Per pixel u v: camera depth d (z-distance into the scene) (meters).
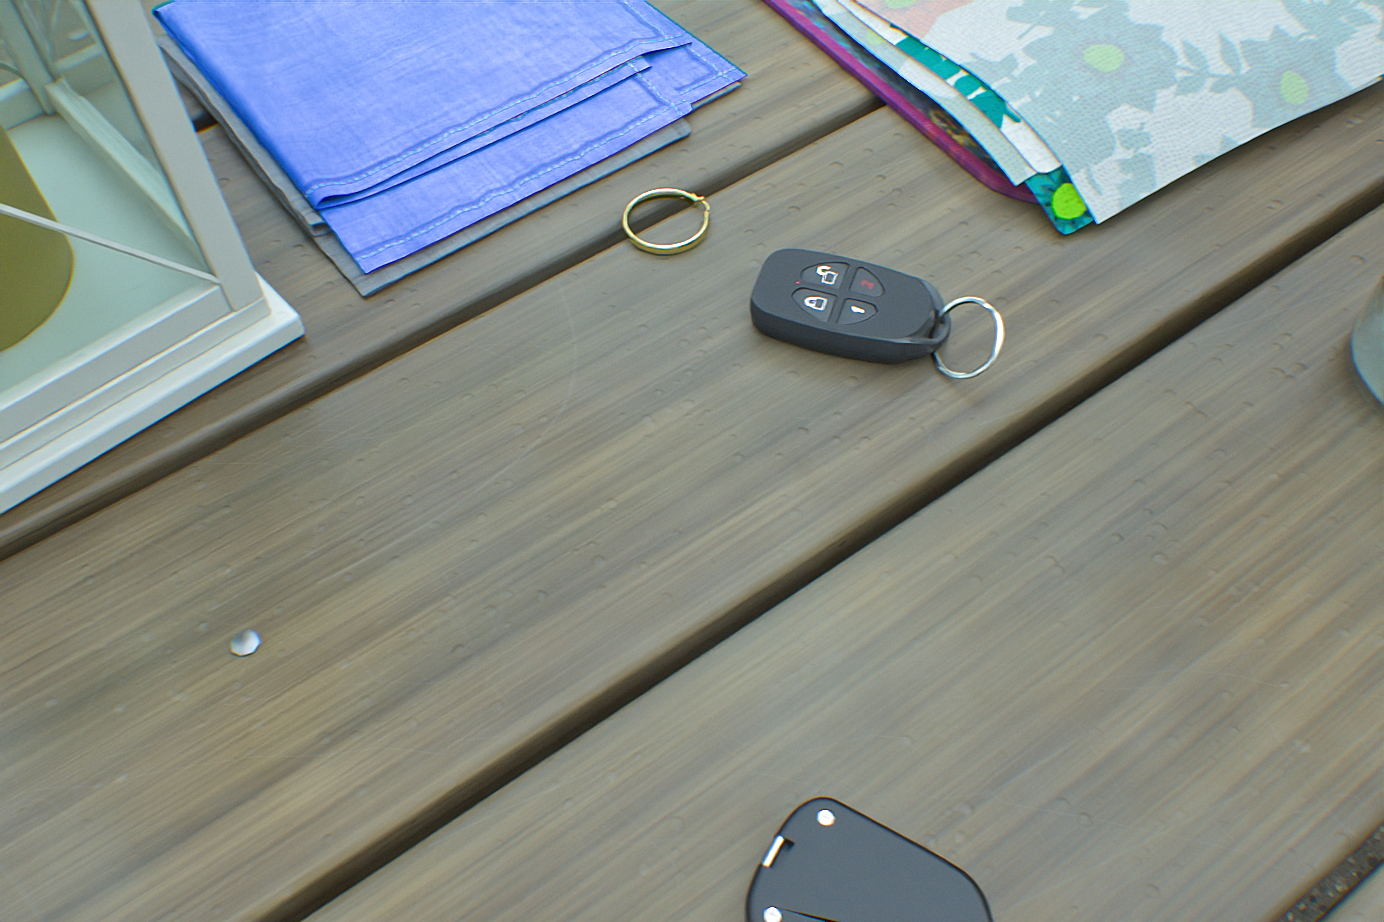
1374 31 0.463
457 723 0.331
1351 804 0.314
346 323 0.415
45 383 0.363
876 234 0.434
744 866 0.307
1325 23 0.463
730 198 0.446
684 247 0.429
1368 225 0.432
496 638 0.346
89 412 0.378
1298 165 0.451
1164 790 0.317
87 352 0.368
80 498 0.378
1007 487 0.371
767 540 0.363
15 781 0.324
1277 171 0.449
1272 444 0.378
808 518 0.367
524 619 0.349
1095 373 0.402
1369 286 0.415
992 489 0.371
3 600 0.356
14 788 0.323
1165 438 0.381
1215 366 0.397
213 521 0.370
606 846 0.311
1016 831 0.311
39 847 0.314
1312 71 0.457
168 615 0.352
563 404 0.393
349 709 0.334
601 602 0.352
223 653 0.345
